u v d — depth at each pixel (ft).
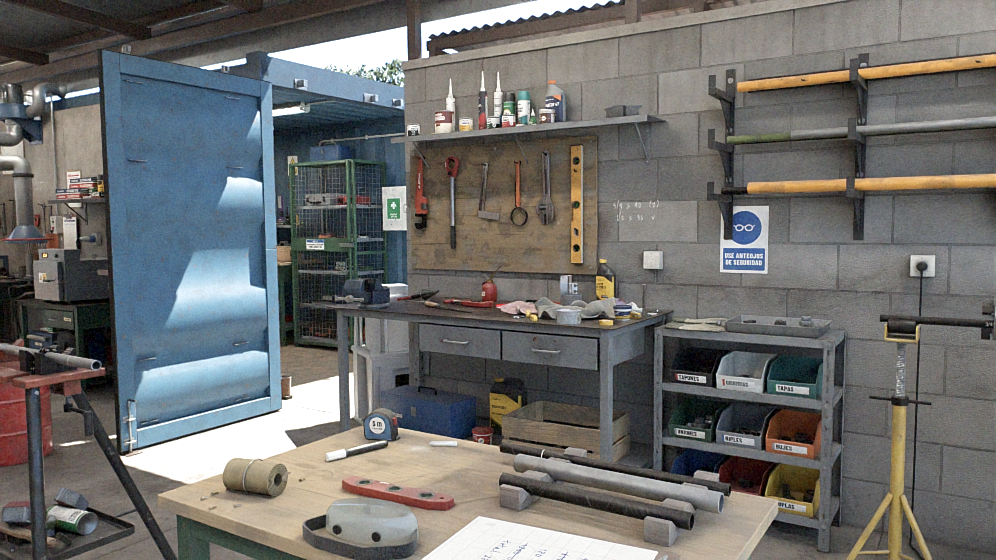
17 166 18.981
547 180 12.345
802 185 9.801
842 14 9.862
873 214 9.820
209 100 15.074
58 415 16.566
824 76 9.678
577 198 12.043
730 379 9.973
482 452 5.051
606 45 11.740
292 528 3.812
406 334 15.294
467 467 4.743
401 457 4.957
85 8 17.804
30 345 19.261
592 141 11.918
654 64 11.329
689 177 11.154
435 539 3.665
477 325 10.815
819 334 9.401
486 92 12.576
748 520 3.867
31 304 18.869
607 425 9.762
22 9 17.996
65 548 6.707
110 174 13.278
